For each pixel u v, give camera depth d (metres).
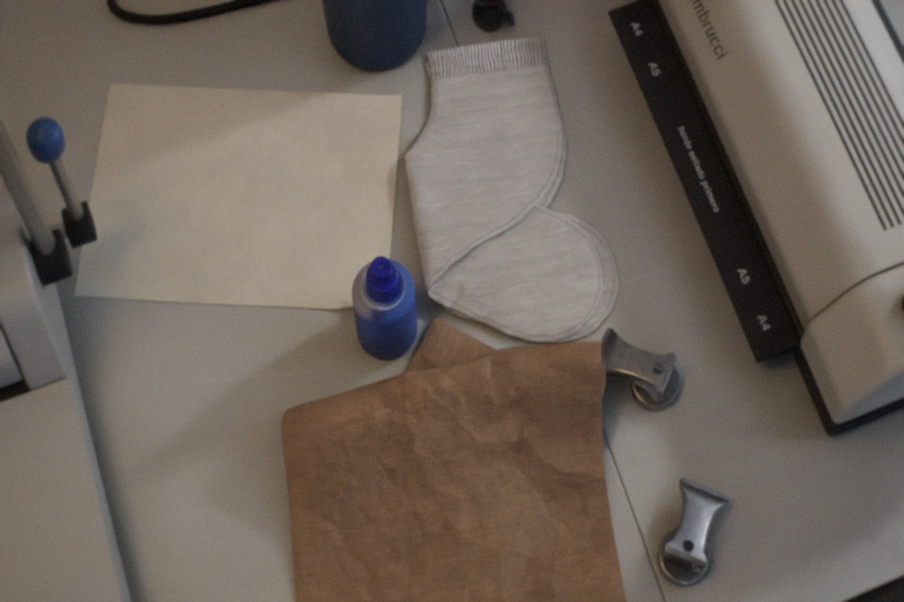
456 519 0.879
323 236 0.970
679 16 0.970
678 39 0.981
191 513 0.900
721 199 0.947
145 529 0.896
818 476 0.908
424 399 0.883
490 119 0.998
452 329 0.941
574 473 0.900
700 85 0.965
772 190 0.912
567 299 0.949
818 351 0.883
